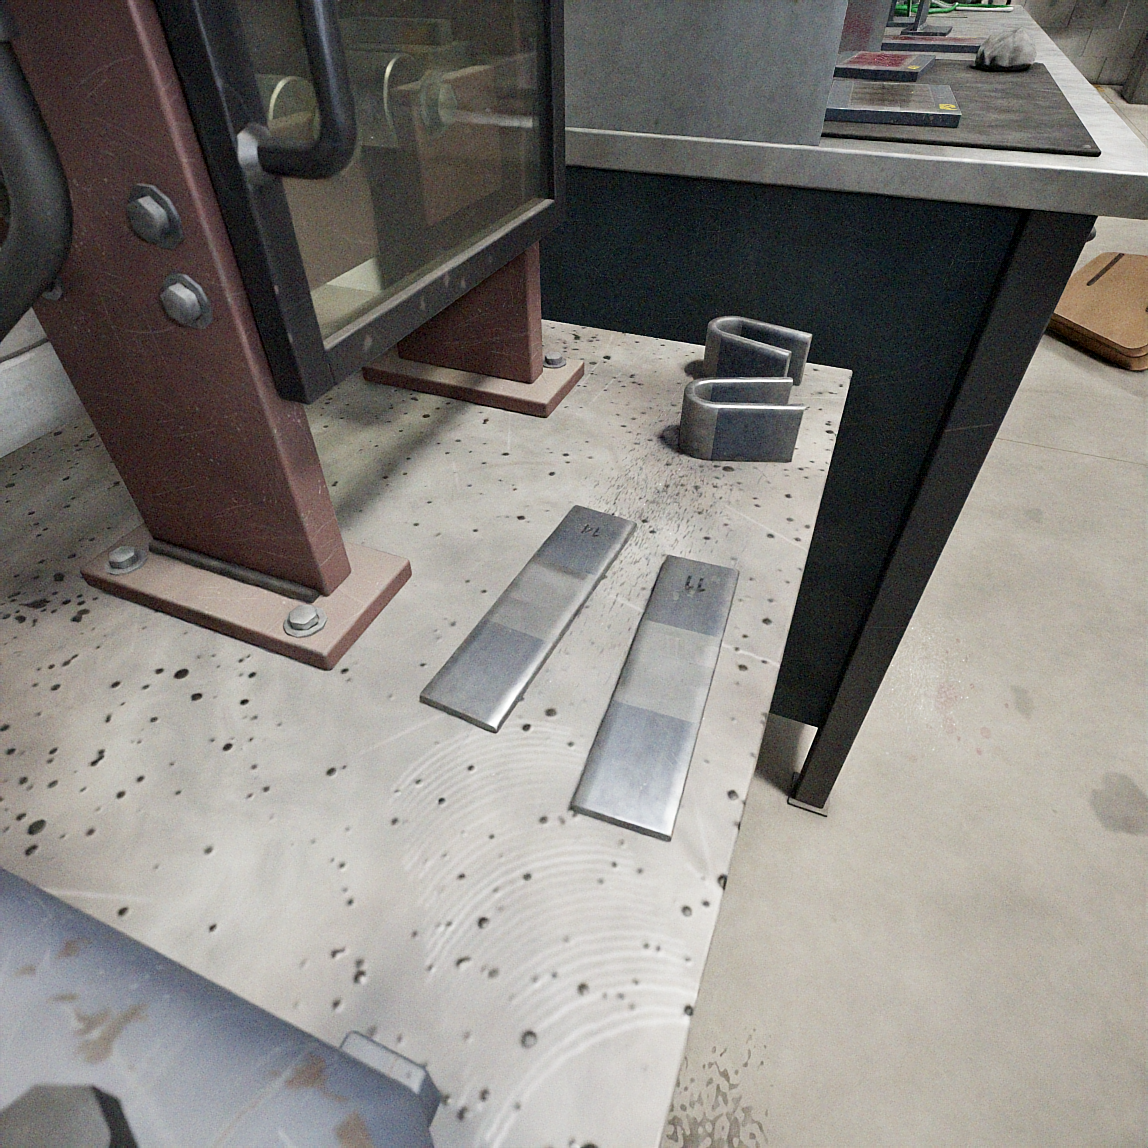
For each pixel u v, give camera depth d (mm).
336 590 334
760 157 569
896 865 1038
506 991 217
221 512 319
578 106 601
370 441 456
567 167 685
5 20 177
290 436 279
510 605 335
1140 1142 798
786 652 979
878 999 907
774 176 574
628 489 415
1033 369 2224
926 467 698
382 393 504
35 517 397
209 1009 141
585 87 590
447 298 324
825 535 835
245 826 258
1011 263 558
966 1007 900
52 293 266
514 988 218
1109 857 1045
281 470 282
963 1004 902
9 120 185
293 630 313
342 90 185
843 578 864
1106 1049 865
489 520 393
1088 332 2270
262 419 267
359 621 323
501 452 445
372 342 281
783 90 539
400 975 221
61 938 149
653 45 553
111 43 192
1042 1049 865
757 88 545
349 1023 211
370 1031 209
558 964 223
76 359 289
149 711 297
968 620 1409
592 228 712
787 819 1093
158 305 250
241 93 198
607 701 300
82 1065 123
